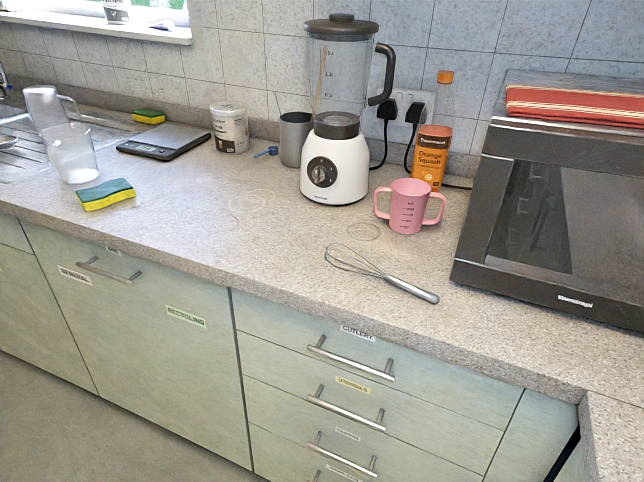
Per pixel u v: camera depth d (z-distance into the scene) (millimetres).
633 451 477
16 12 1528
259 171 1085
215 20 1160
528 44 891
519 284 649
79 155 1133
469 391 670
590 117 539
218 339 905
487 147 564
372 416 814
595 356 589
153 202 933
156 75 1343
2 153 1149
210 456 1350
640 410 521
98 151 1170
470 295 690
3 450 1366
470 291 698
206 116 1327
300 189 971
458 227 870
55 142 1228
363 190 941
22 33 1495
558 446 650
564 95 619
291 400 908
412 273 736
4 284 1223
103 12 1500
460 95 995
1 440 1393
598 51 851
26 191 962
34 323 1285
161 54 1293
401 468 863
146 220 868
